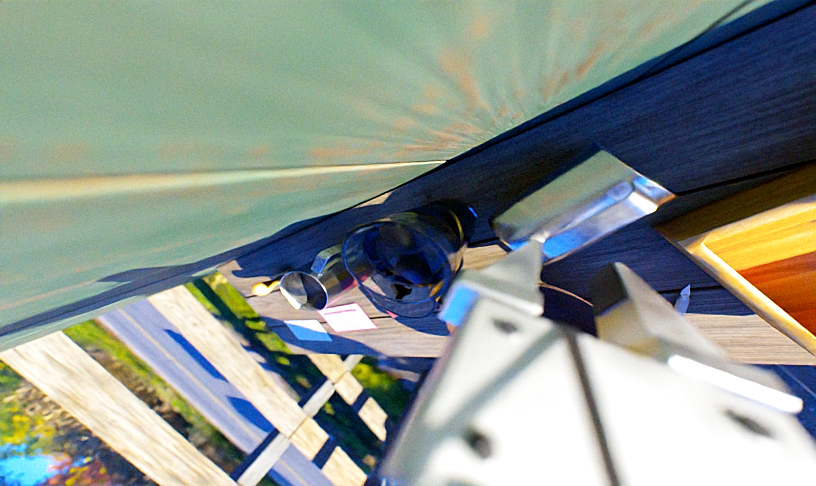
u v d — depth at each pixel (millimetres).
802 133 164
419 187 292
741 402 57
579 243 146
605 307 107
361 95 51
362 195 250
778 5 120
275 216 165
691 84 173
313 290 356
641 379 59
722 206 182
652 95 183
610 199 157
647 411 52
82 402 910
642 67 146
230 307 2867
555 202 174
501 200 262
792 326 174
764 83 161
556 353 62
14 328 233
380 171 149
